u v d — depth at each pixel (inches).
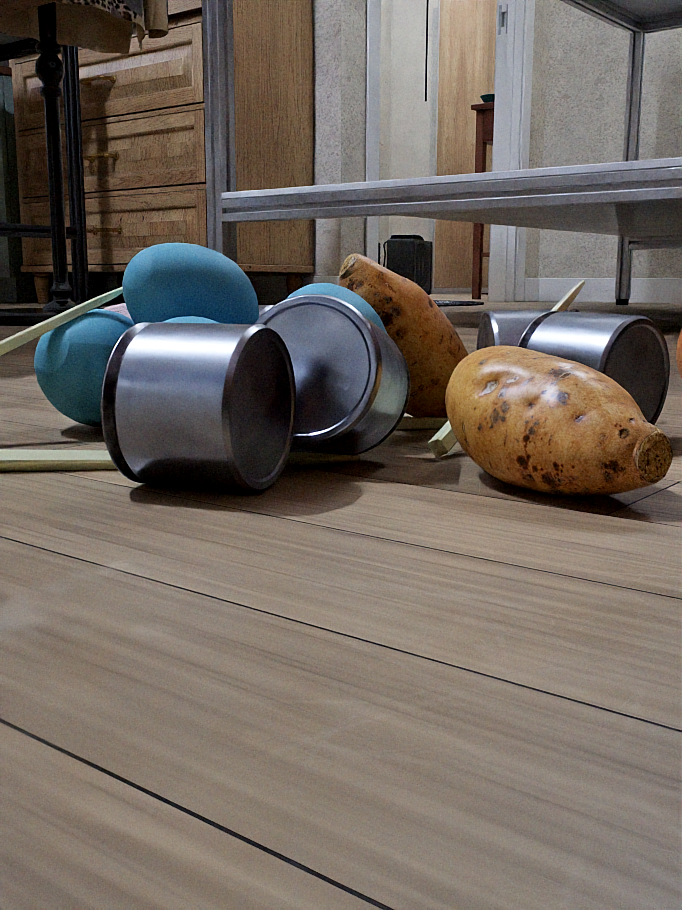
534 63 140.82
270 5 102.73
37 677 7.35
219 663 7.63
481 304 124.33
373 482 14.51
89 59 107.85
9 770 5.96
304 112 108.85
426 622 8.56
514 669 7.53
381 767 6.01
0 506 12.90
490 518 12.33
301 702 6.93
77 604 9.01
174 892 4.78
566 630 8.38
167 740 6.35
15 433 19.05
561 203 53.00
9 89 122.20
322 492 13.82
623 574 9.99
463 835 5.27
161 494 13.65
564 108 143.13
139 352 13.22
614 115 138.70
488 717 6.70
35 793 5.69
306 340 14.89
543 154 146.19
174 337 13.27
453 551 10.82
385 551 10.81
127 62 104.47
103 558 10.50
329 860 5.04
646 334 17.60
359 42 109.41
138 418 13.03
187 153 100.74
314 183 112.08
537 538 11.38
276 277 117.15
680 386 28.02
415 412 19.79
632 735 6.44
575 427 12.63
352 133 110.35
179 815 5.46
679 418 21.44
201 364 12.81
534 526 11.93
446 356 19.04
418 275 215.83
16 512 12.57
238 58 100.05
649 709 6.83
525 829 5.33
